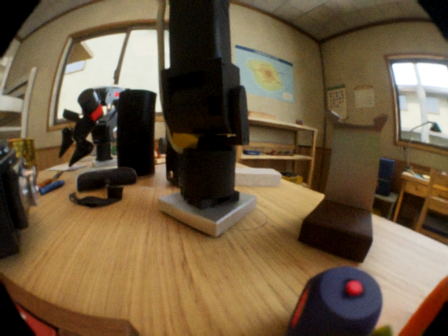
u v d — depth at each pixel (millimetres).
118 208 171
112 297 55
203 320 56
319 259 102
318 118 1791
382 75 916
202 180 155
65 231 93
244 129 152
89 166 429
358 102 1322
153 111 325
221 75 106
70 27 477
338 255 100
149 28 925
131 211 170
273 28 1322
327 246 108
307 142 1777
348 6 652
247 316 60
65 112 238
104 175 232
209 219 135
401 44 484
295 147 1688
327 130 1834
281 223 167
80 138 329
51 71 566
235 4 1099
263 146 1529
